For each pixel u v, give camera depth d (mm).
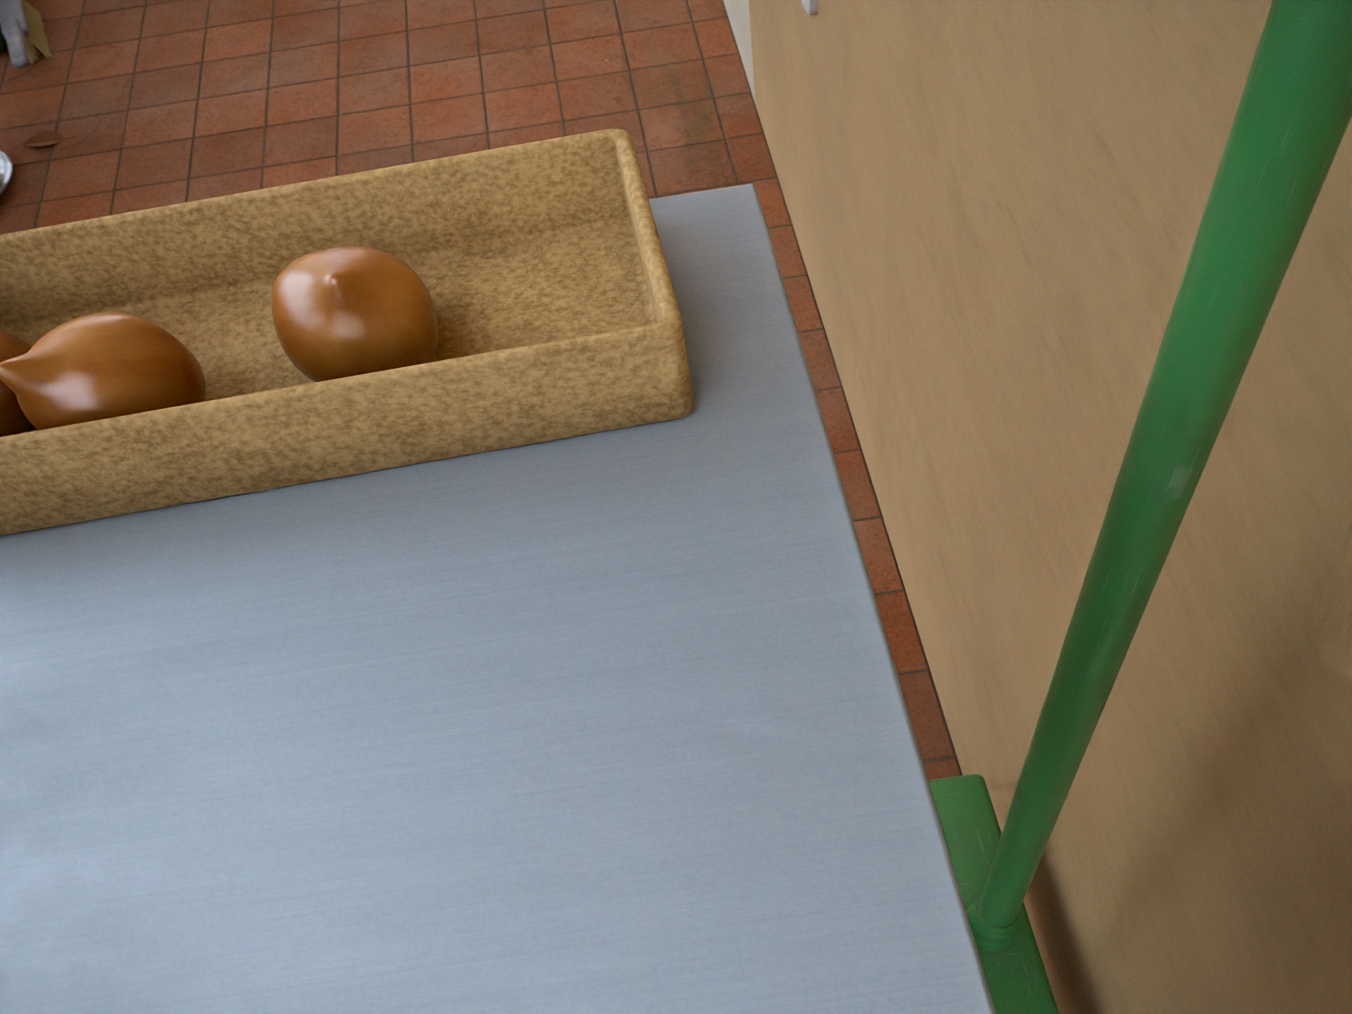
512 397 314
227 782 284
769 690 284
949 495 1000
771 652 289
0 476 312
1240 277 328
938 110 815
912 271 980
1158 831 655
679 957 252
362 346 318
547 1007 249
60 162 1857
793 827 265
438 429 320
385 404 310
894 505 1262
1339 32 267
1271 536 466
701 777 273
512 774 278
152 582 319
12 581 323
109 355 311
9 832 283
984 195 748
